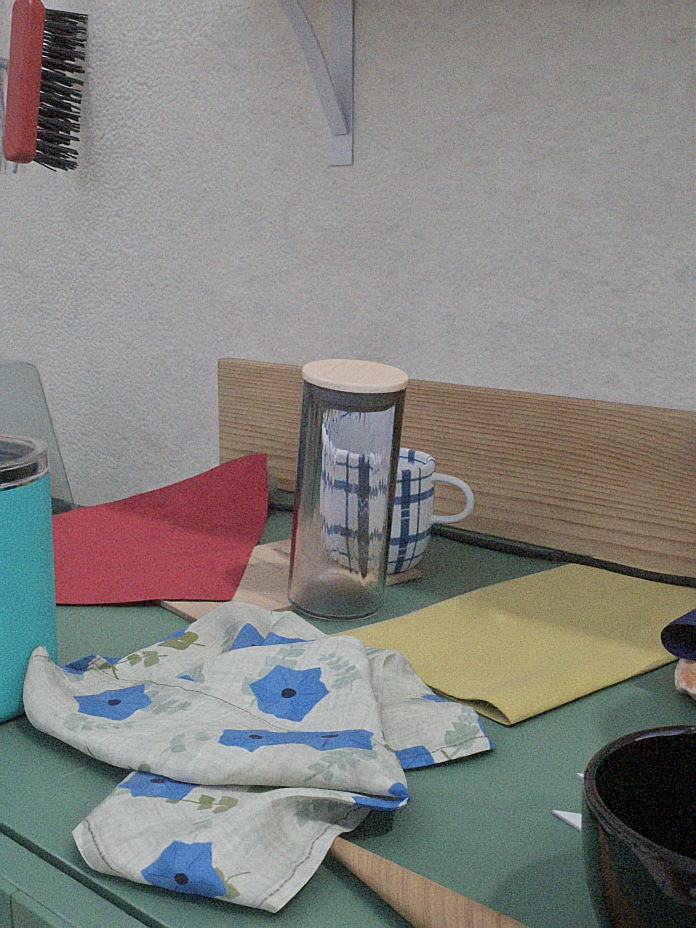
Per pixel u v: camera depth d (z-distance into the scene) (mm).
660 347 783
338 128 931
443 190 881
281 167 992
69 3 1148
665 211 764
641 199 774
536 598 727
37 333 1286
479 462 876
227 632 618
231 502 949
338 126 930
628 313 794
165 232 1109
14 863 431
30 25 1085
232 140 1026
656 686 595
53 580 571
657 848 315
